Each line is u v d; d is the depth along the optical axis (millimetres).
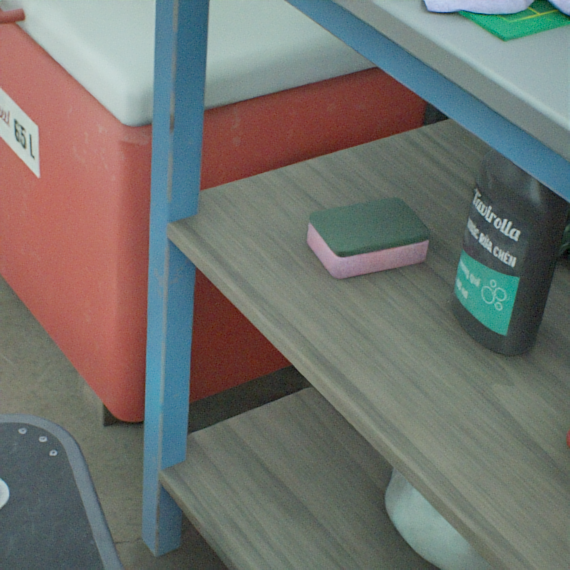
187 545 1509
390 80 1492
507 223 1024
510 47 783
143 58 1341
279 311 1118
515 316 1063
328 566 1316
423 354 1086
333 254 1151
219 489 1389
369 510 1381
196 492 1383
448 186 1298
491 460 992
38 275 1658
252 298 1130
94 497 1205
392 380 1057
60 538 1161
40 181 1558
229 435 1456
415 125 1559
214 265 1164
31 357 1750
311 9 918
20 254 1693
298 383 1749
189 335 1313
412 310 1133
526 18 810
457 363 1080
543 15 815
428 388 1053
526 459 996
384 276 1170
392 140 1361
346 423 1486
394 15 814
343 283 1157
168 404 1353
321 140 1483
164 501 1439
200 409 1694
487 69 759
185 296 1279
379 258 1163
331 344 1088
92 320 1546
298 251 1190
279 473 1415
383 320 1119
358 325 1111
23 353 1756
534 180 999
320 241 1170
